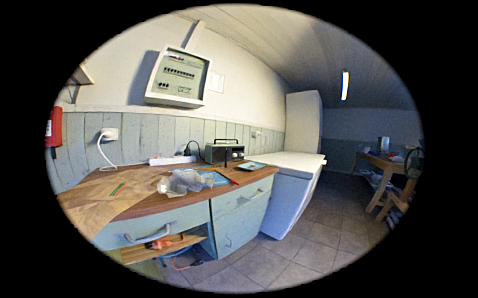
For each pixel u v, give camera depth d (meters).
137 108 0.415
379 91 0.895
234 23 0.419
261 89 1.074
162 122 0.529
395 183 1.010
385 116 1.385
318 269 0.238
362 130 1.919
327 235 0.554
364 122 1.846
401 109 0.994
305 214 0.941
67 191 0.101
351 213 0.763
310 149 1.338
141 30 0.212
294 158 0.875
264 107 1.151
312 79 1.286
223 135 0.834
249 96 0.960
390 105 1.115
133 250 0.168
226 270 0.328
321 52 0.635
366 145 1.874
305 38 0.495
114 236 0.104
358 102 1.609
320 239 0.530
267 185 0.516
